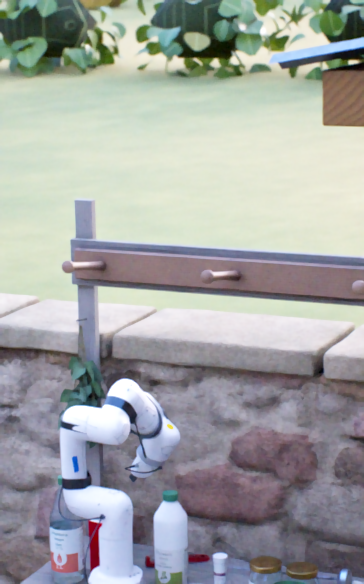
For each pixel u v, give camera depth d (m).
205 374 3.946
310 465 3.864
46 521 4.229
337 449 3.851
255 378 3.892
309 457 3.860
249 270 3.699
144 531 4.129
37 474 4.218
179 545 3.687
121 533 3.596
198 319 4.124
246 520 3.980
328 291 3.626
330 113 2.168
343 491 3.845
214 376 3.942
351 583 3.757
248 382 3.897
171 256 3.778
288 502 3.926
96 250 3.864
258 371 3.832
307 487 3.890
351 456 3.818
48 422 4.166
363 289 3.391
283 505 3.931
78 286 3.953
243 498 3.954
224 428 3.960
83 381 3.953
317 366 3.790
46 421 4.169
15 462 4.244
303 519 3.900
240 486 3.949
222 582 3.690
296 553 3.958
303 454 3.862
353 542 3.865
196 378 3.962
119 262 3.841
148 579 3.808
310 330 3.965
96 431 3.546
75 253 3.888
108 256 3.850
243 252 3.718
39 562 4.270
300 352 3.773
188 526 4.043
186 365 3.917
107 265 3.857
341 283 3.608
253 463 3.922
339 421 3.820
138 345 3.956
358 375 3.721
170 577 3.699
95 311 3.952
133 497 4.105
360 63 2.280
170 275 3.790
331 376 3.753
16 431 4.241
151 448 3.754
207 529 4.028
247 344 3.841
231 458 3.950
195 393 3.953
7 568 4.319
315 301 3.667
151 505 4.096
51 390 4.146
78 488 3.634
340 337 3.934
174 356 3.918
